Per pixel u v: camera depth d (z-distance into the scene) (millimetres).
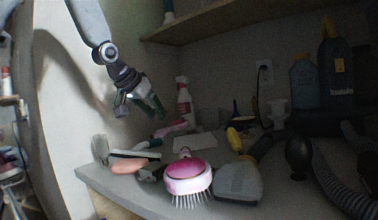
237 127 686
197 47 887
